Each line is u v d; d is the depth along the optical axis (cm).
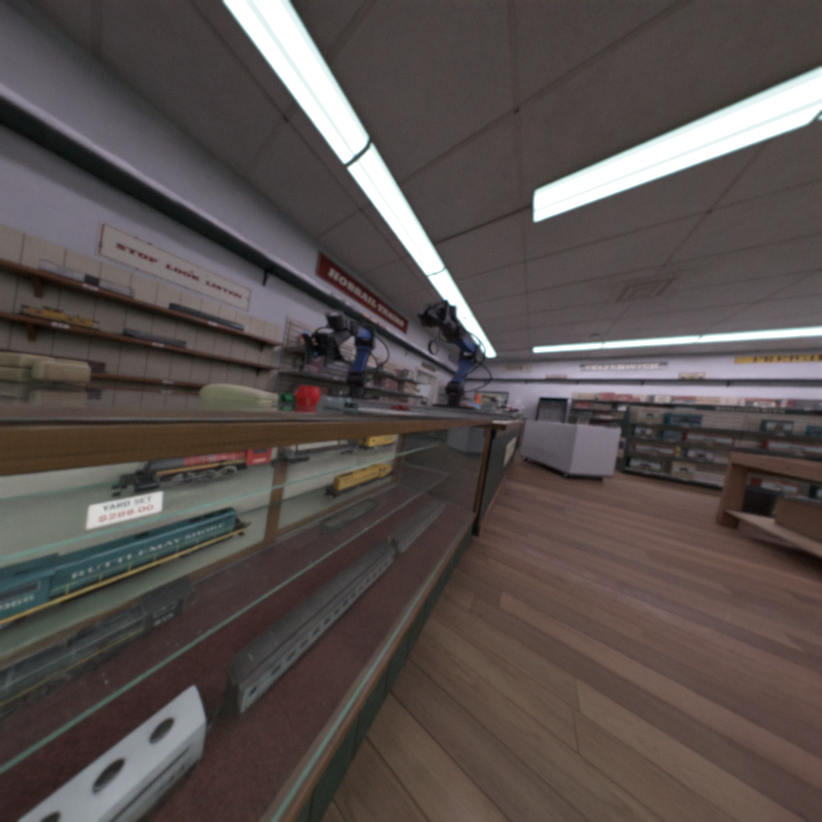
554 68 94.0
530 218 165.3
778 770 43.8
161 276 130.4
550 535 125.3
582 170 130.8
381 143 126.7
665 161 118.4
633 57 89.3
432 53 93.0
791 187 129.4
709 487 268.9
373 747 41.9
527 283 245.2
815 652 69.5
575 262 206.2
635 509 178.1
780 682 59.9
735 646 69.0
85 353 112.2
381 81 102.4
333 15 86.1
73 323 102.5
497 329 383.8
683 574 101.8
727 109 99.9
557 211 152.6
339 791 36.8
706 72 91.3
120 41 97.7
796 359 347.2
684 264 196.2
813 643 72.6
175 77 107.5
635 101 101.2
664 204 146.0
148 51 99.9
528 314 317.2
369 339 96.9
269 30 87.9
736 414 276.1
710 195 137.9
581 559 105.9
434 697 50.0
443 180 143.9
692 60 88.7
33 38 91.6
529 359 558.4
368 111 113.4
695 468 290.7
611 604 80.8
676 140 110.0
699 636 71.3
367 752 41.2
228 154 140.3
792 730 50.1
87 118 104.0
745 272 198.9
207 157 139.5
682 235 167.6
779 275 198.3
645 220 158.4
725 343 353.5
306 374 197.6
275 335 189.1
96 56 102.8
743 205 142.0
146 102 117.3
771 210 143.4
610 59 90.3
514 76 97.0
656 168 122.0
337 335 66.2
